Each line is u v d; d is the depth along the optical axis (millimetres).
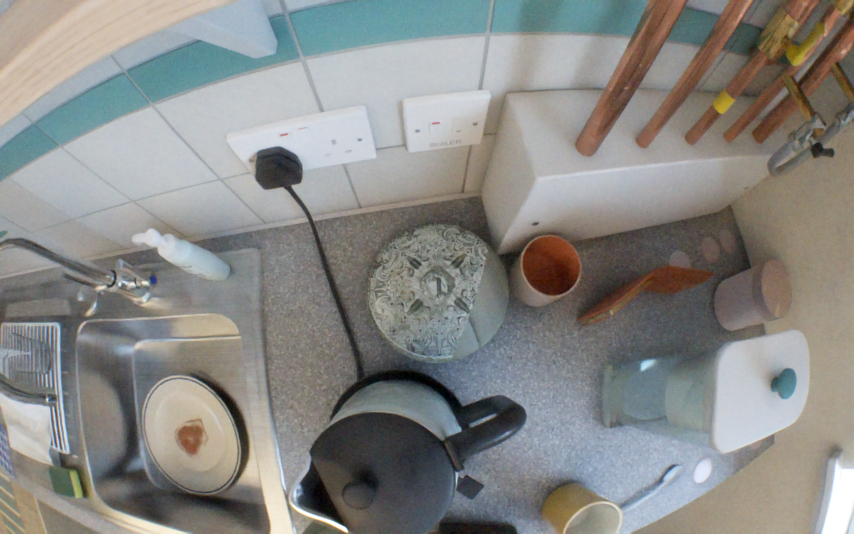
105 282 420
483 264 447
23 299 508
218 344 650
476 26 265
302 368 474
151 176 368
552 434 428
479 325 425
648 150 319
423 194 539
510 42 284
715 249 506
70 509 339
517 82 335
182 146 335
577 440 422
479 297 429
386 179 482
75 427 420
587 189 345
